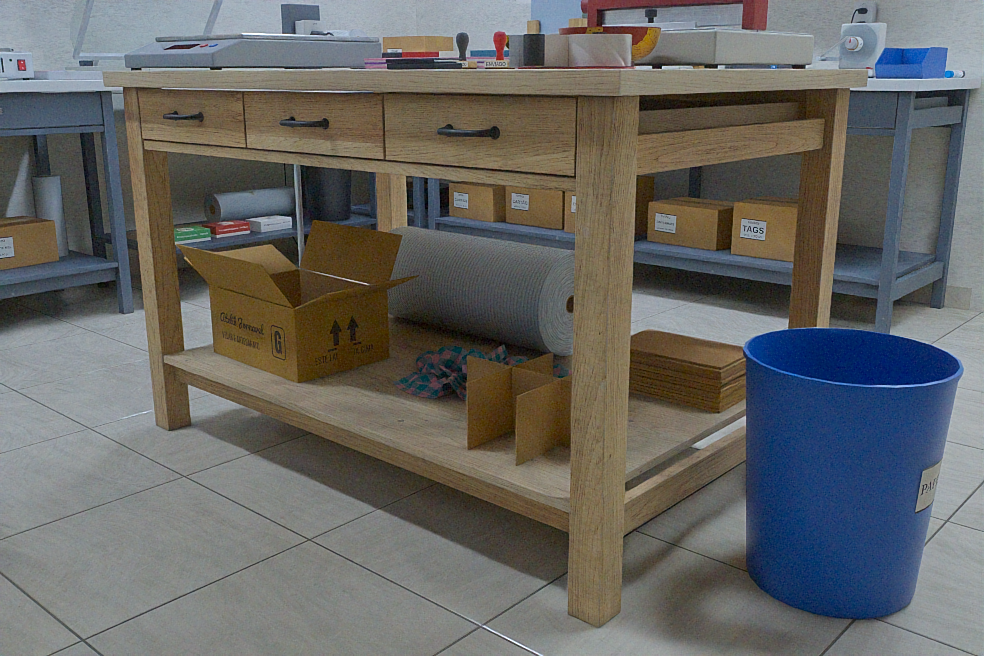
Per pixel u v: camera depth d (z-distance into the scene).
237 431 2.400
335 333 2.187
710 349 2.047
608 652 1.485
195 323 3.431
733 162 4.127
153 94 2.143
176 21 4.182
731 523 1.907
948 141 3.534
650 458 1.719
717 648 1.494
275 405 2.106
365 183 5.145
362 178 5.124
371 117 1.676
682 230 3.785
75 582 1.692
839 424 1.473
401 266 2.522
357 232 2.393
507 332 2.327
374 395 2.056
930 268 3.459
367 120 1.684
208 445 2.311
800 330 1.760
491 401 1.789
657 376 2.025
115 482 2.103
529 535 1.859
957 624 1.557
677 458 2.226
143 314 3.559
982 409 2.544
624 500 1.540
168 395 2.381
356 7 4.902
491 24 4.873
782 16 3.860
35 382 2.783
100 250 3.962
